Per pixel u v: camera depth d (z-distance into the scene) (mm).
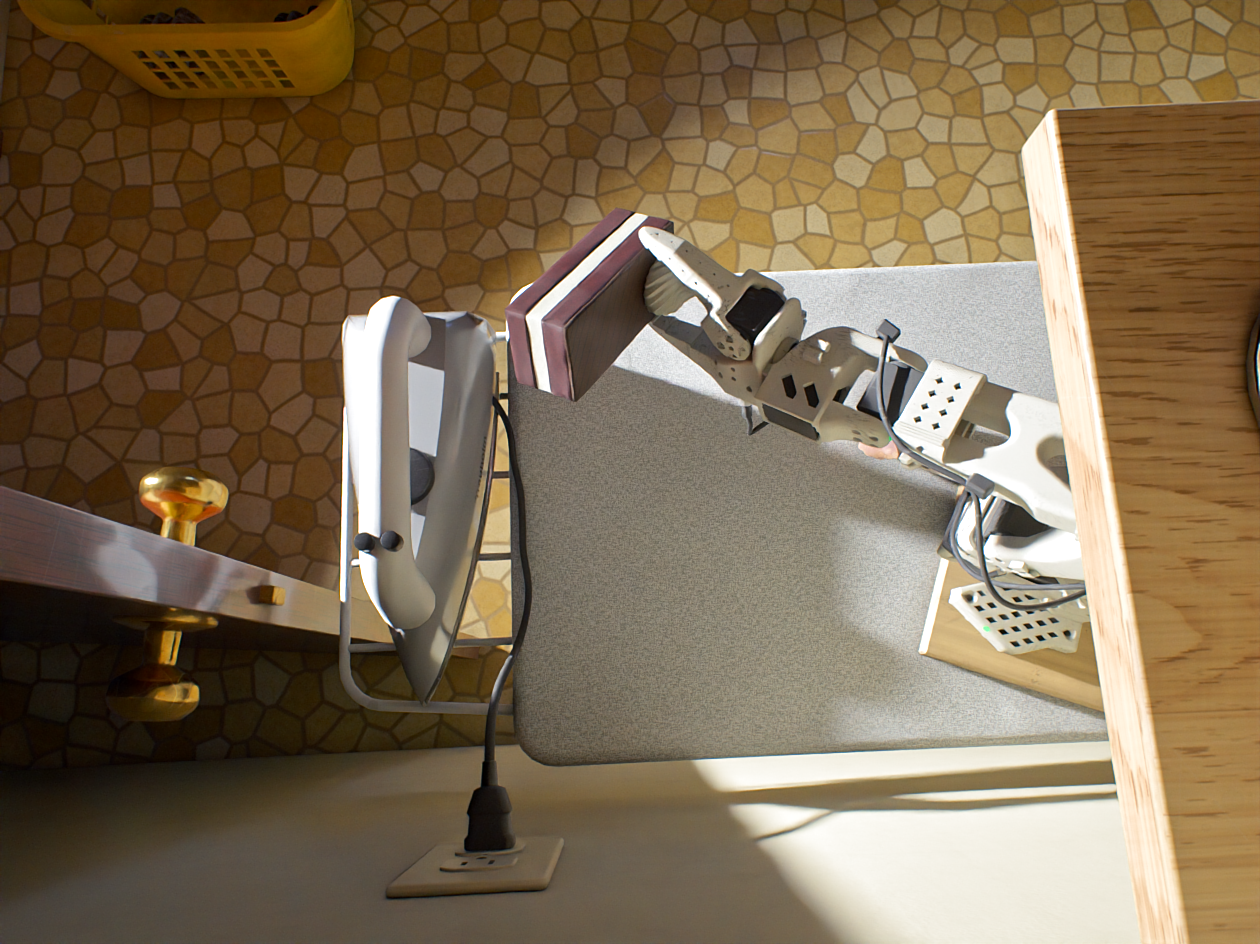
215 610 554
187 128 1746
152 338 1658
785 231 1709
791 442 715
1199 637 239
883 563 696
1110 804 583
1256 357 251
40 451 1613
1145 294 259
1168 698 236
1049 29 1801
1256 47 1794
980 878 393
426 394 662
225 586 566
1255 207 265
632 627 685
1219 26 1803
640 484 708
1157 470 248
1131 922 317
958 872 406
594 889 405
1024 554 529
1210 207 265
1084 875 390
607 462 711
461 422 668
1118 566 245
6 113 1751
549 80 1772
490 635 1550
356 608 837
